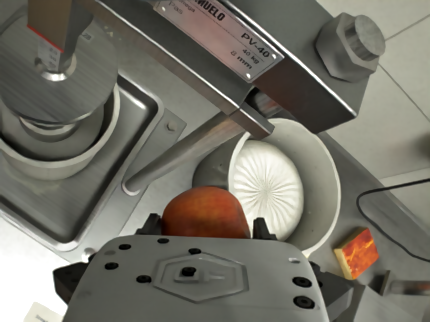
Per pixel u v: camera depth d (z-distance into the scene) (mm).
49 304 472
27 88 304
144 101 588
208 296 121
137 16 200
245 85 223
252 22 152
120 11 196
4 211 440
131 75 612
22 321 447
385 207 803
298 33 163
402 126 599
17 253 468
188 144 318
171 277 135
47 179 480
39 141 430
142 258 149
